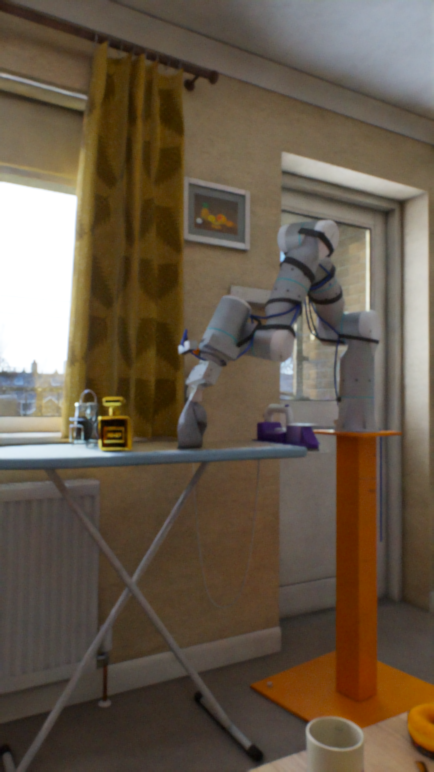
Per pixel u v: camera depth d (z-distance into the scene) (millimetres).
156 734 1716
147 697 1928
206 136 2204
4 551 1711
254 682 2038
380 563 2917
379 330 1980
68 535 1804
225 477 2205
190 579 2120
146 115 1984
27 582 1741
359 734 815
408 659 2235
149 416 1933
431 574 2761
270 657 2238
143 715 1818
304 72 2356
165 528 1697
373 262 2955
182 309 2014
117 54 2032
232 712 1840
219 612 2177
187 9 1987
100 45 1870
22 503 1735
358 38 2136
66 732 1722
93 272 1918
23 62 1869
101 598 1951
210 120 2214
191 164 2168
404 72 2352
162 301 2046
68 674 1789
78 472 1923
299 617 2644
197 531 2065
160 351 2042
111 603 1968
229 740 1689
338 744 843
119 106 1947
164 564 2069
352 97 2522
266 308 1677
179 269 2010
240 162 2278
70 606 1803
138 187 1915
